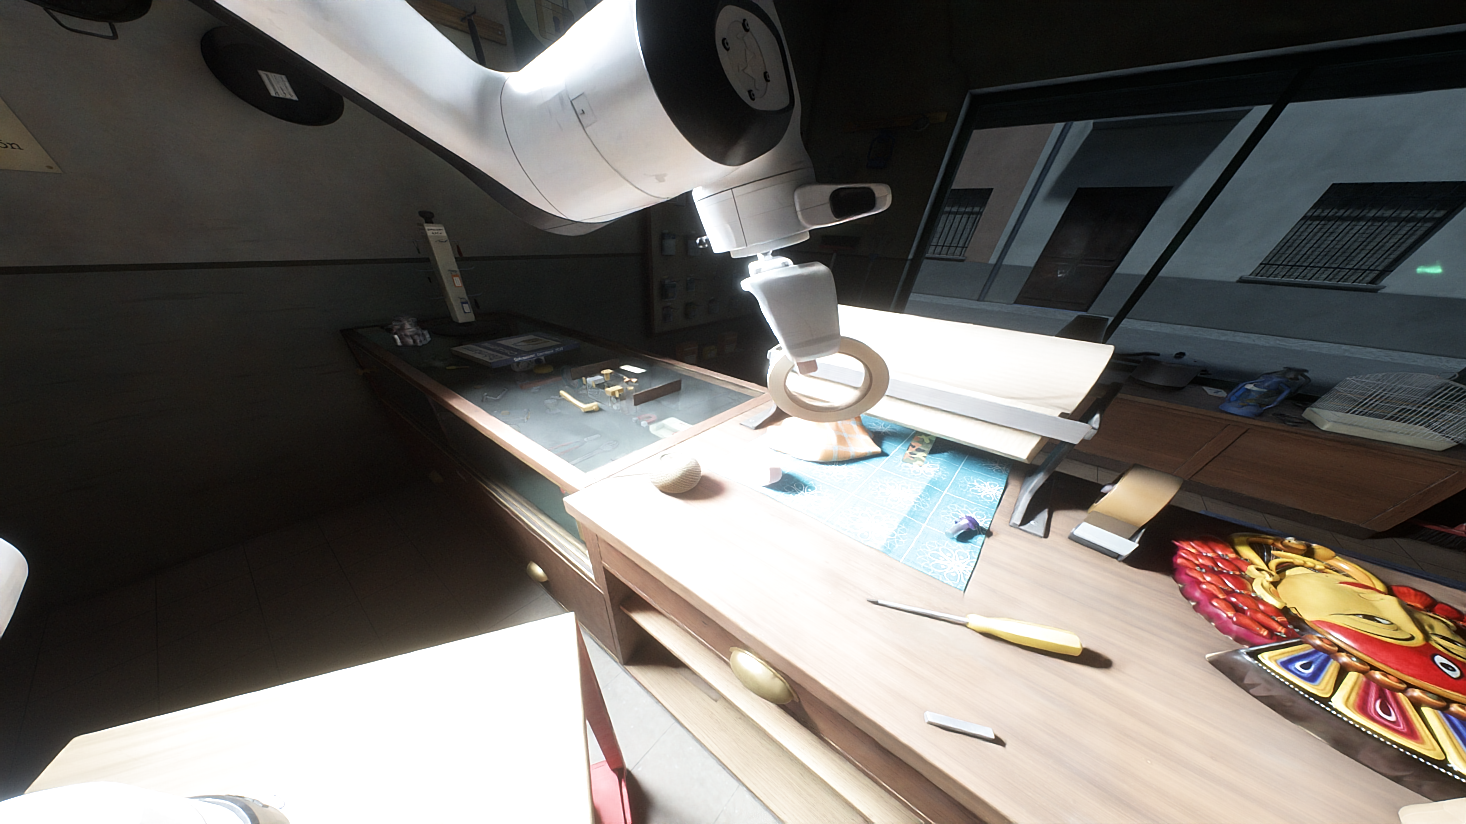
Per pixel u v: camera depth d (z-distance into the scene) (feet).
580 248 6.151
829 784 1.921
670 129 0.581
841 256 9.513
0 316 3.026
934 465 2.321
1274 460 5.812
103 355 3.444
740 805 2.781
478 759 1.033
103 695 3.243
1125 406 6.577
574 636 1.348
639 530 1.751
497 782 0.993
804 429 2.324
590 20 0.548
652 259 7.137
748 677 1.582
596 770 2.610
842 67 7.813
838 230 9.280
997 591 1.526
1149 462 6.722
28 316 3.108
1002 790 0.976
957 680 1.214
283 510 4.932
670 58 0.520
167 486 4.100
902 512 1.912
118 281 3.327
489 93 0.680
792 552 1.668
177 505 4.220
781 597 1.462
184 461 4.105
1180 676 1.253
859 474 2.215
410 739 1.066
